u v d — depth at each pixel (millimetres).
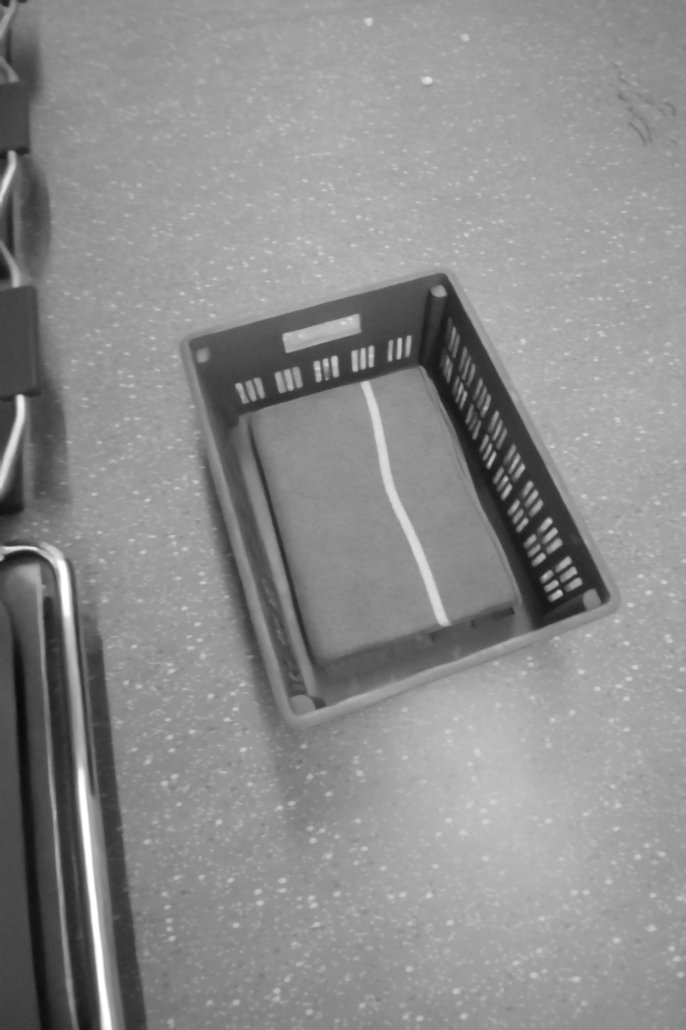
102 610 609
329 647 527
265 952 495
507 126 905
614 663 592
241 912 506
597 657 594
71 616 481
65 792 542
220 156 873
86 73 950
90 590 617
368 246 804
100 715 569
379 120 907
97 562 629
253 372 617
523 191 849
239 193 843
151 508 653
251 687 581
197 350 553
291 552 563
